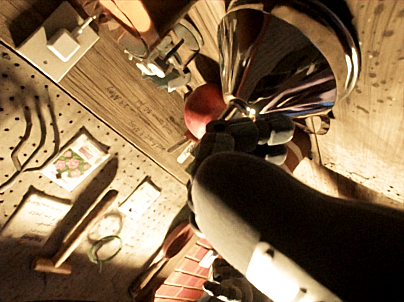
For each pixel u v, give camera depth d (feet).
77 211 1.827
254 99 0.607
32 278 1.827
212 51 0.989
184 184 2.640
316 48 0.501
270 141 0.465
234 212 0.257
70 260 1.975
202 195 0.295
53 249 1.831
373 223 0.189
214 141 0.410
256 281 0.288
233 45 0.601
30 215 1.605
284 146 0.499
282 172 0.252
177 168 2.235
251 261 0.265
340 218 0.204
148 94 1.738
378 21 0.462
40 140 1.385
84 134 1.606
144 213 2.273
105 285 2.364
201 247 3.430
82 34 1.297
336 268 0.193
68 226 1.832
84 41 1.319
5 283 1.723
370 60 0.528
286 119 0.458
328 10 0.487
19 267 1.725
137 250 2.434
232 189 0.256
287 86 0.567
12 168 1.422
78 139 1.597
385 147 0.728
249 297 1.453
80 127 1.579
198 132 1.172
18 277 1.756
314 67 0.526
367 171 0.913
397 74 0.518
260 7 0.528
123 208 2.088
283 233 0.225
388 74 0.529
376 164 0.834
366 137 0.753
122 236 2.226
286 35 0.510
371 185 0.979
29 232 1.651
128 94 1.647
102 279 2.303
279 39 0.520
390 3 0.438
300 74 0.542
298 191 0.235
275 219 0.229
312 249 0.207
